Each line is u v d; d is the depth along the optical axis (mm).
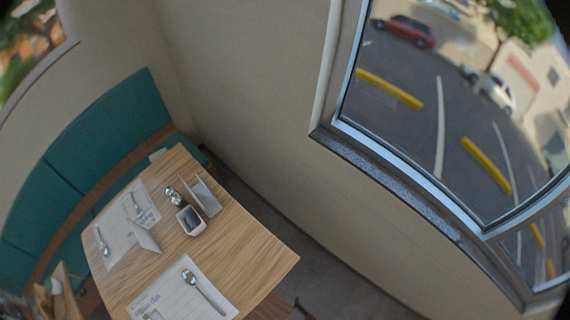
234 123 855
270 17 334
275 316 599
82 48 395
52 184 504
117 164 973
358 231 697
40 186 415
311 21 286
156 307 361
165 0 499
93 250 419
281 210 1237
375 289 987
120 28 516
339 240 893
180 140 1120
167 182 618
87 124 631
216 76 679
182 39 650
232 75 601
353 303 945
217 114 932
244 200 1390
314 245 1199
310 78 398
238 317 381
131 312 328
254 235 524
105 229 479
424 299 621
